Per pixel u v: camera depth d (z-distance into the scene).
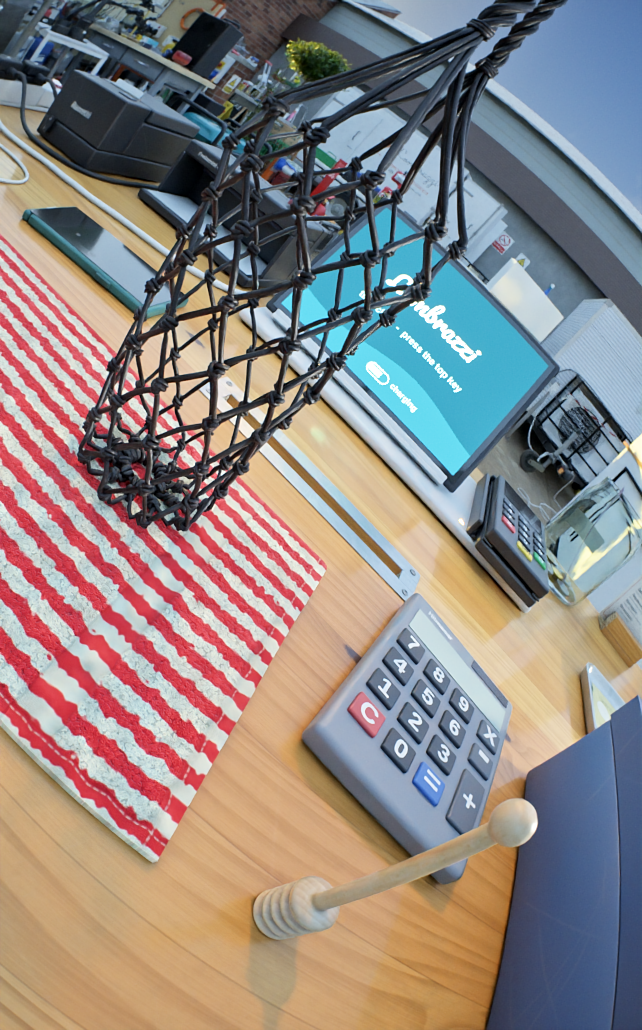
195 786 0.184
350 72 0.154
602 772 0.268
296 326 0.184
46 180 0.436
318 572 0.321
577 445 5.040
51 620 0.187
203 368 0.394
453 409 0.517
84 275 0.366
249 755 0.215
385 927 0.194
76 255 0.364
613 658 0.644
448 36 0.135
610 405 5.107
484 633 0.426
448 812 0.241
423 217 6.794
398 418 0.518
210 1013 0.128
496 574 0.499
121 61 2.569
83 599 0.203
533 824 0.114
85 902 0.132
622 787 0.244
